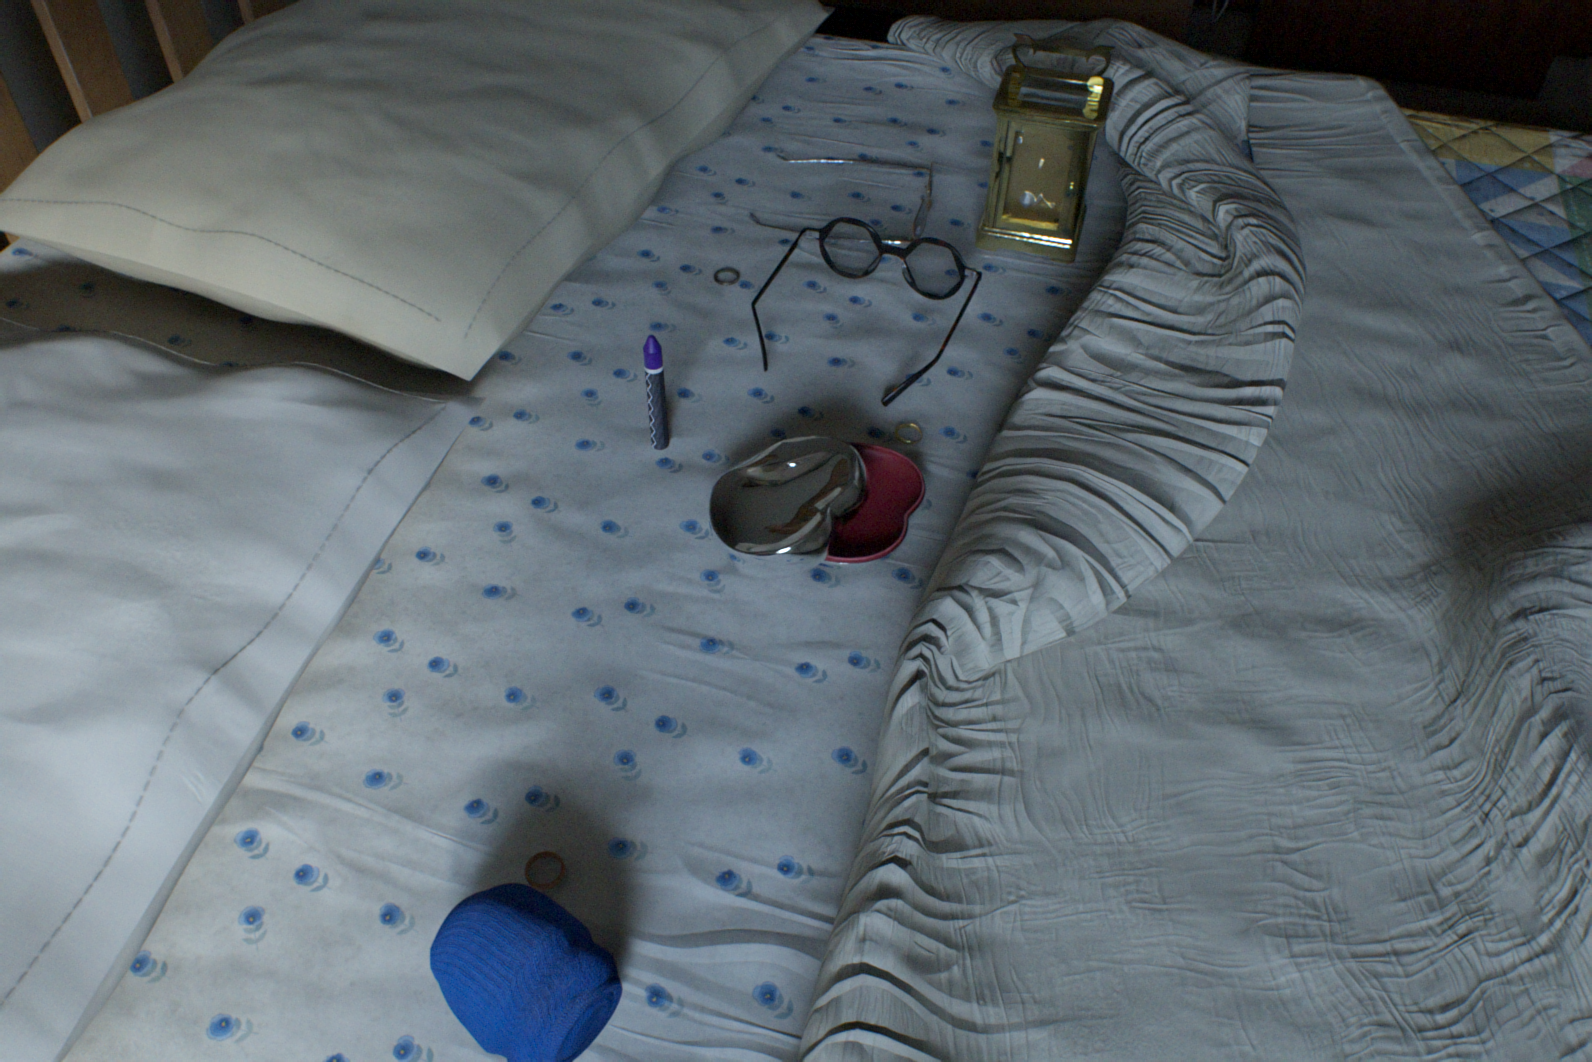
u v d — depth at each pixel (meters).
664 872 0.638
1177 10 2.336
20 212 0.918
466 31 1.011
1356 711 0.692
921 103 1.204
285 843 0.646
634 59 1.013
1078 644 0.721
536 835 0.652
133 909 0.548
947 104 1.204
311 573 0.663
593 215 0.921
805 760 0.686
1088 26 1.167
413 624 0.748
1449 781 0.656
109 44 1.125
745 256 1.021
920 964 0.548
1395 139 1.131
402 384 0.902
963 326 0.961
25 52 1.116
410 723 0.699
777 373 0.918
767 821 0.659
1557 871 0.595
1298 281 0.856
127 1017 0.582
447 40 0.999
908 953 0.540
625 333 0.948
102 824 0.547
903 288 0.994
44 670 0.574
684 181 1.100
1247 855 0.630
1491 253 1.003
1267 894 0.615
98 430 0.682
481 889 0.630
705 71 1.041
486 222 0.857
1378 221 1.040
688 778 0.677
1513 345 0.926
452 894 0.628
